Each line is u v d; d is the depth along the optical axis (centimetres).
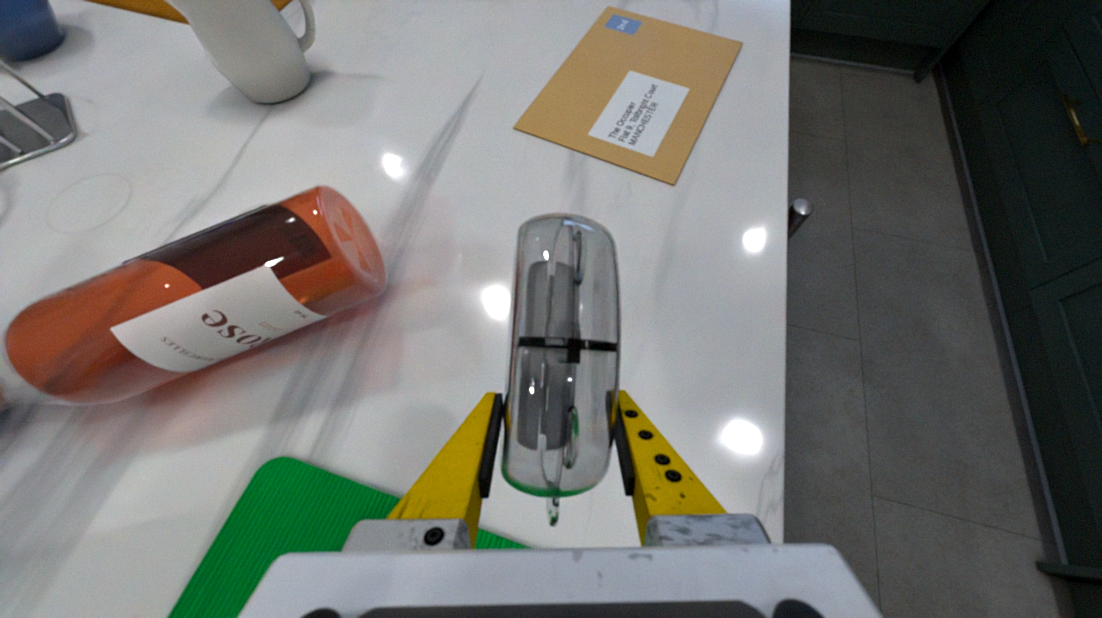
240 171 36.4
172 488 24.8
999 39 148.9
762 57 43.6
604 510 24.2
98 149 37.6
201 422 26.6
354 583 5.0
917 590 97.5
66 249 32.6
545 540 23.5
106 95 41.0
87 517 24.1
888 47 177.5
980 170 150.8
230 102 40.5
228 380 27.8
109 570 22.9
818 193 152.7
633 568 5.2
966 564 99.9
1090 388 97.8
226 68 36.4
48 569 22.9
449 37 45.3
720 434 26.2
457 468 9.1
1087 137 110.8
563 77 41.9
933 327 128.2
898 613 95.5
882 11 162.7
